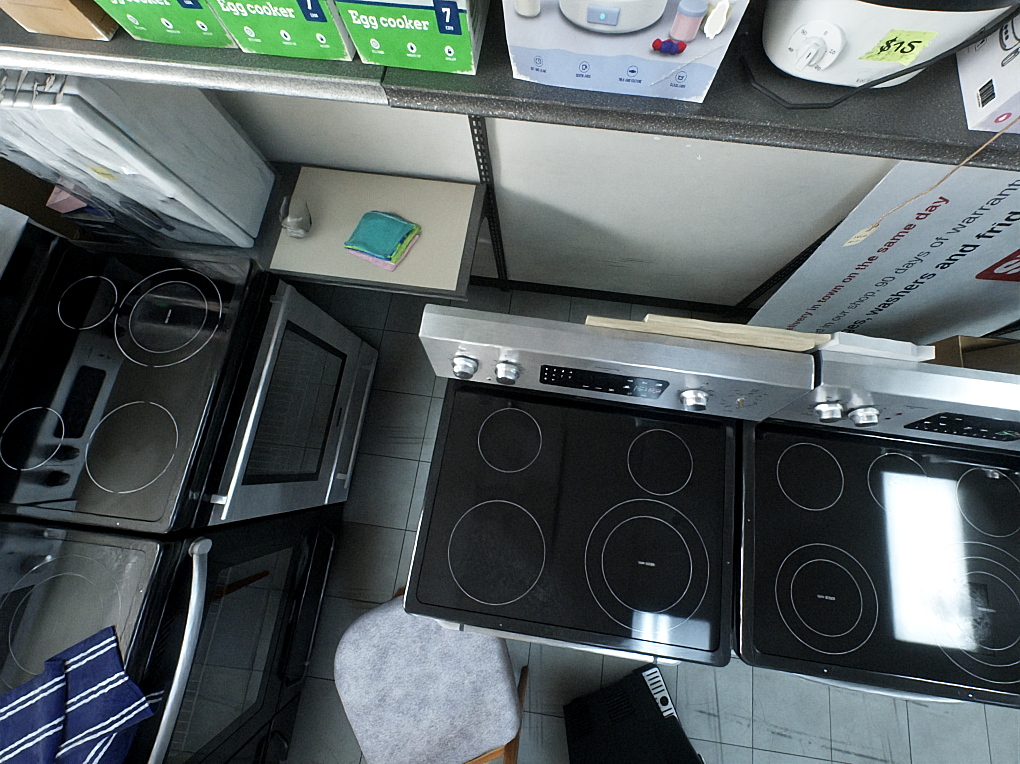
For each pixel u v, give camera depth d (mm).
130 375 958
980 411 683
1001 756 1517
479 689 1099
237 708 1211
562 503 879
